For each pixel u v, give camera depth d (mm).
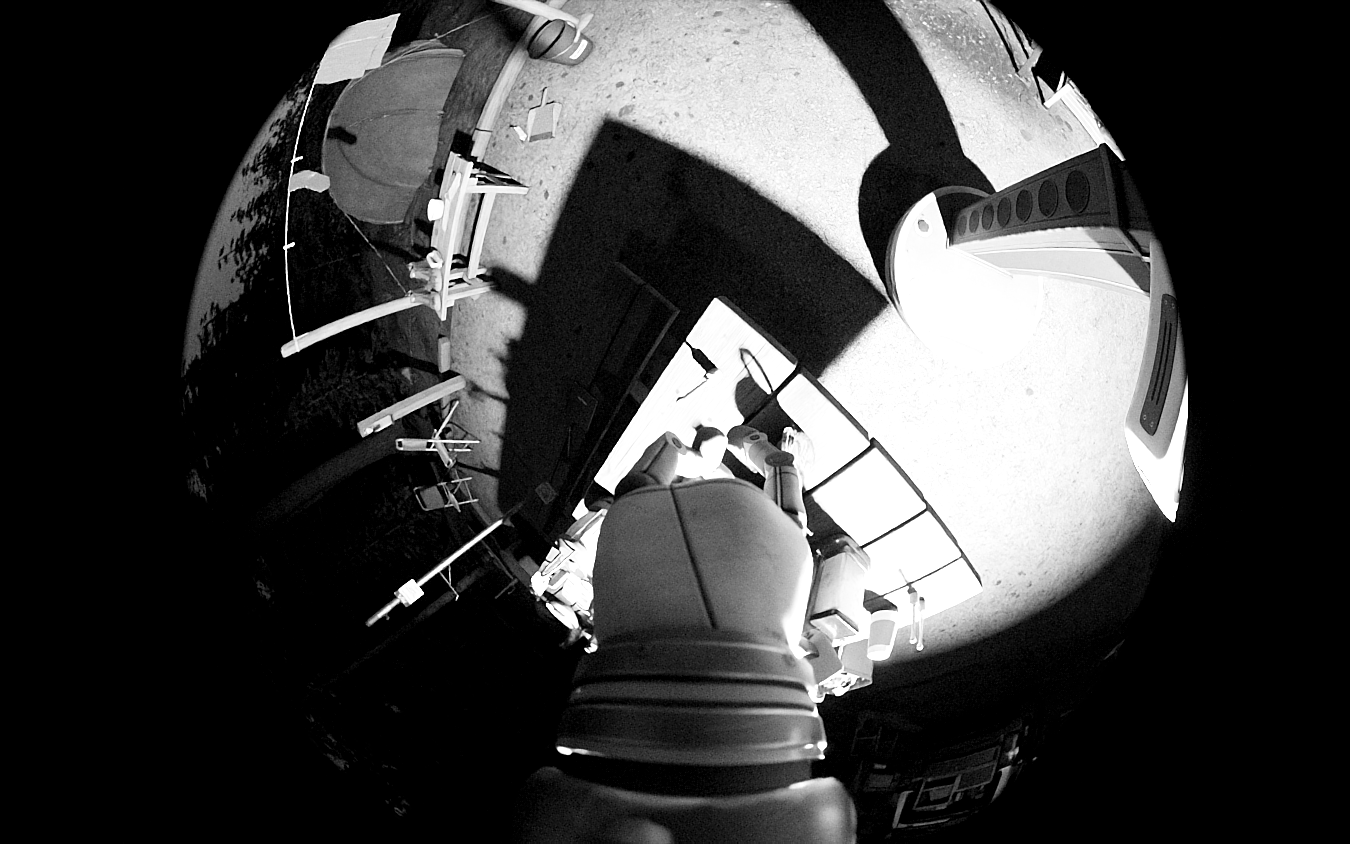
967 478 900
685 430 522
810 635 109
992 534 877
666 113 911
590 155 1137
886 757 1518
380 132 1090
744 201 963
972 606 1007
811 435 418
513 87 1099
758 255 1028
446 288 1401
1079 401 497
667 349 1366
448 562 1636
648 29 694
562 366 1761
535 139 1215
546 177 1293
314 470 3100
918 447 985
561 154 1196
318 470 3176
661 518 78
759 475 486
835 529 454
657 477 106
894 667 1461
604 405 1054
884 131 611
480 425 2795
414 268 1254
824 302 985
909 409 960
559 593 1378
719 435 156
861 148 685
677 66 776
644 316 840
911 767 906
